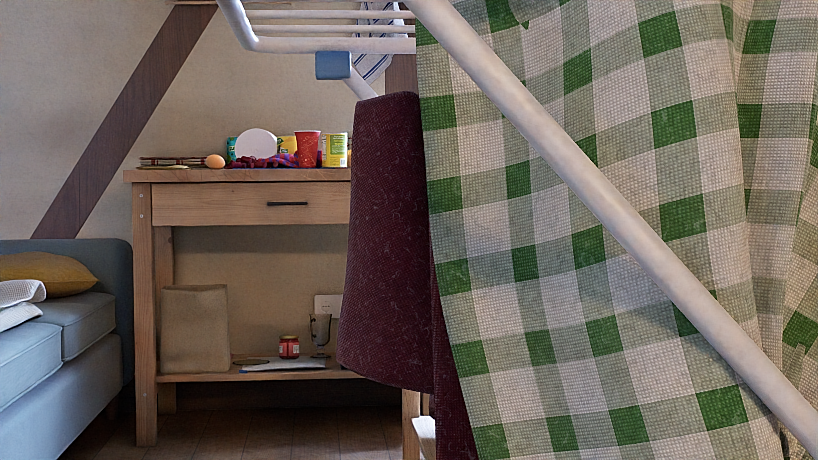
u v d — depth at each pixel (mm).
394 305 672
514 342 545
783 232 510
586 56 519
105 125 3915
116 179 3927
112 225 3932
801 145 515
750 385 480
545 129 464
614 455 505
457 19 460
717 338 474
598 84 513
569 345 521
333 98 3971
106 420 3829
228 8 730
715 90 495
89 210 3923
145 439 3441
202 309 3525
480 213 556
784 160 517
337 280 4000
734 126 495
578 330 516
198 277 3963
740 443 482
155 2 3911
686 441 485
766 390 476
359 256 691
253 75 3947
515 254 545
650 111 502
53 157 3907
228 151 3867
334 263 3997
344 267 4000
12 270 3274
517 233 544
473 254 557
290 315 3993
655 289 494
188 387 3975
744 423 484
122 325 3752
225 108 3944
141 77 3917
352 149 703
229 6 722
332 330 4006
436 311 658
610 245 504
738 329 476
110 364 3504
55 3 3885
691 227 491
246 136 3668
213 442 3488
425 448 2744
